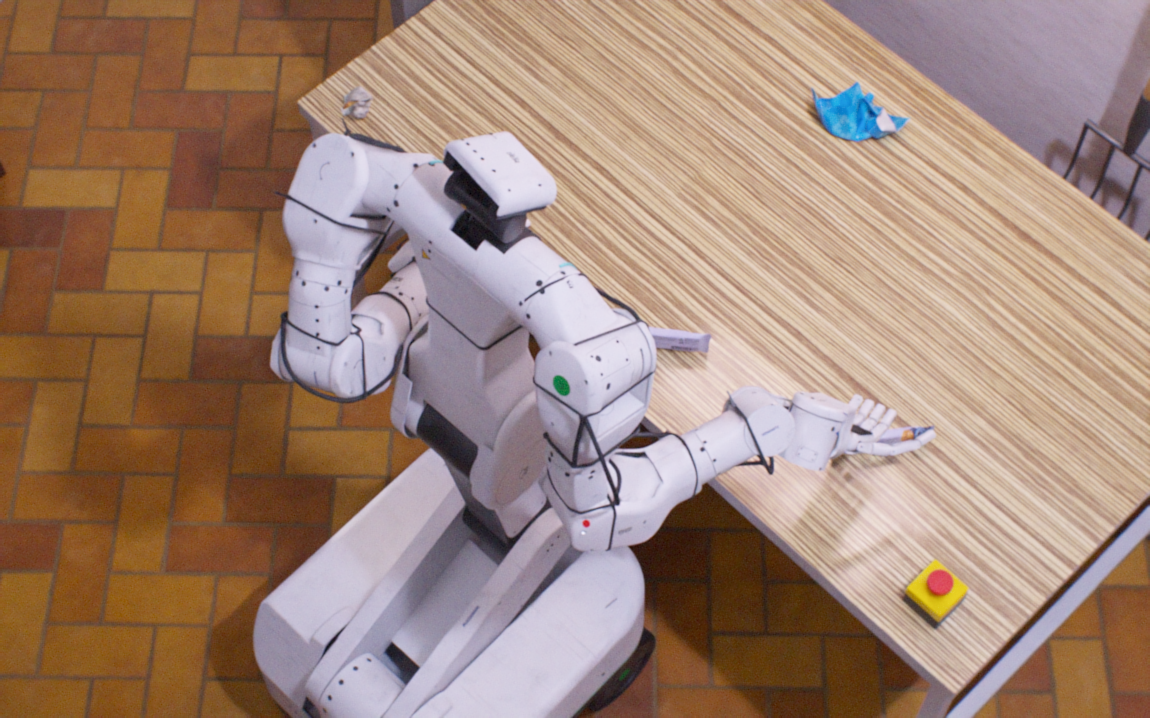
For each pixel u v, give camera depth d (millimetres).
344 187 2473
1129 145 3417
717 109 3336
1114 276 3144
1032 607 2845
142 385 3921
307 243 2514
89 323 4001
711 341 3093
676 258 3177
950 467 2968
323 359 2567
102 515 3770
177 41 4391
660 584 3673
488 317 2454
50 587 3693
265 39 4389
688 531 3730
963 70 3799
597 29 3434
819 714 3533
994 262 3162
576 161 3284
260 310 4010
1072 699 3540
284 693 3315
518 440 2686
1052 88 3619
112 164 4213
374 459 3823
